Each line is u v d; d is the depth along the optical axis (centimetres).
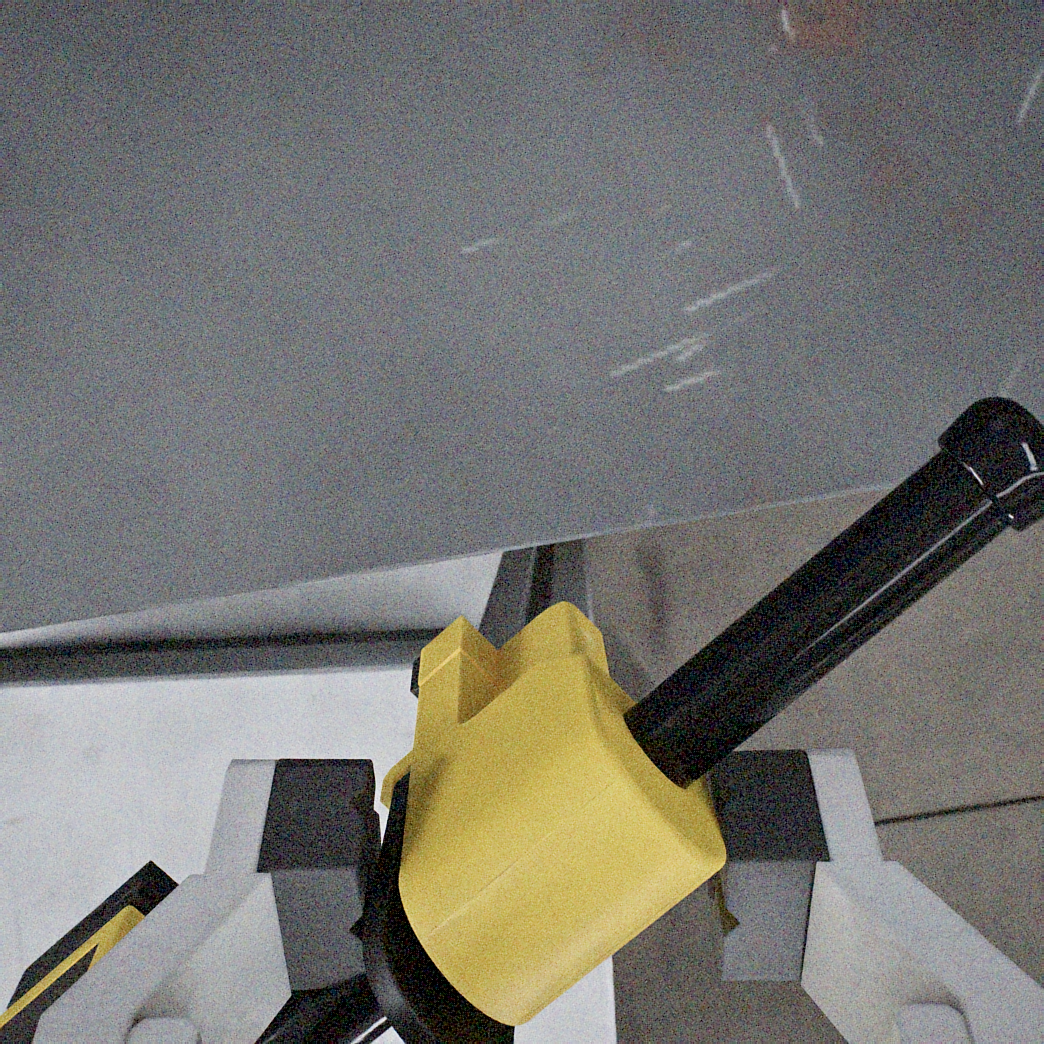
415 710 46.6
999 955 13.4
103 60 30.1
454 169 30.1
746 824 14.9
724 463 30.6
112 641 99.9
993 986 13.1
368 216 30.3
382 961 14.0
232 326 30.6
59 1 30.0
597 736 14.0
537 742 14.8
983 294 30.1
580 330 30.4
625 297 30.3
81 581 31.2
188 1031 12.9
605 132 30.0
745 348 30.3
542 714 15.3
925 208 30.0
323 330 30.5
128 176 30.3
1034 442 13.7
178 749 47.0
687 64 29.8
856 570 14.2
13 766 47.2
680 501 30.7
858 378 30.3
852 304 30.2
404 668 46.6
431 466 30.7
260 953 14.7
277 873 14.5
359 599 99.1
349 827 14.9
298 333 30.5
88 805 47.2
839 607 14.3
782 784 15.3
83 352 30.7
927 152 29.8
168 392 30.7
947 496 14.0
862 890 14.1
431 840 14.9
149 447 30.9
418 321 30.5
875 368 30.3
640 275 30.2
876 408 30.4
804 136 29.9
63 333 30.7
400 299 30.4
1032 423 13.8
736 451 30.5
